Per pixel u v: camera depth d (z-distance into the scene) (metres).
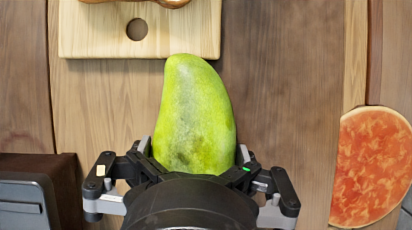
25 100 0.307
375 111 0.609
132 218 0.147
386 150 0.629
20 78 0.303
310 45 0.309
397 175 0.641
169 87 0.271
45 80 0.305
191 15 0.284
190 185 0.159
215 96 0.268
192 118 0.263
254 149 0.326
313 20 0.305
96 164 0.220
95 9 0.279
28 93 0.306
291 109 0.320
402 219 0.757
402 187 0.646
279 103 0.318
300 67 0.313
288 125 0.323
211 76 0.272
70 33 0.282
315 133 0.326
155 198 0.152
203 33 0.287
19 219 0.216
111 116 0.314
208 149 0.264
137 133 0.318
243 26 0.303
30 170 0.233
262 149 0.326
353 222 0.655
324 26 0.306
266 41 0.307
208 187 0.159
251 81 0.313
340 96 0.320
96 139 0.318
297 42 0.308
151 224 0.132
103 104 0.312
